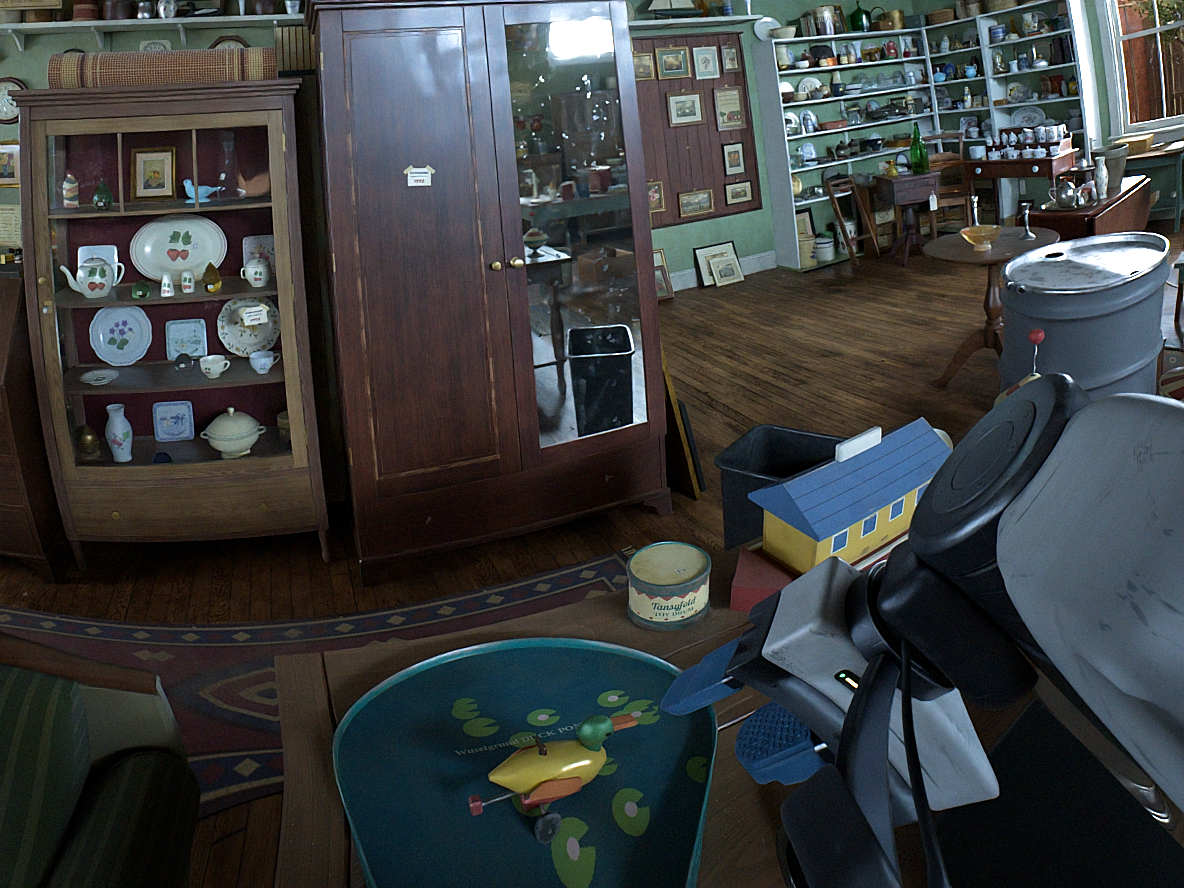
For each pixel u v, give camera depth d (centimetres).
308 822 38.4
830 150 574.4
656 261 506.7
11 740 43.6
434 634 151.4
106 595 156.9
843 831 10.8
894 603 16.2
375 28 215.1
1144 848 34.6
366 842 36.8
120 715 51.2
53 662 51.2
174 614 153.6
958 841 33.8
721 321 418.0
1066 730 38.2
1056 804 35.4
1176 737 7.6
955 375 260.9
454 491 192.3
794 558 74.1
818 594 19.8
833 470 78.9
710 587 79.0
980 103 535.0
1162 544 8.6
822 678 16.6
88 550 184.0
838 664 16.5
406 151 209.9
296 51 272.9
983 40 527.8
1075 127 437.0
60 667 51.1
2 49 422.5
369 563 179.7
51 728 45.3
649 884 33.6
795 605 20.4
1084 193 250.1
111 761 49.4
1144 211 248.6
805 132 538.8
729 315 428.0
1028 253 177.3
